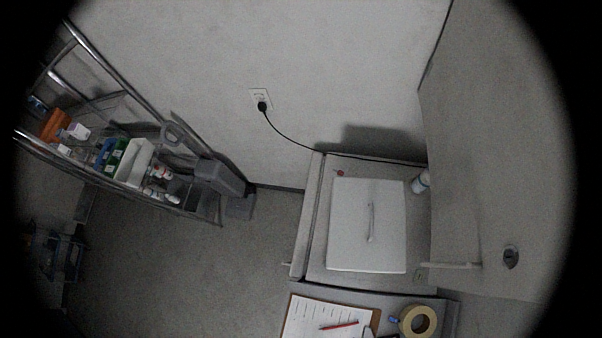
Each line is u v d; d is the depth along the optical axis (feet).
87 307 5.022
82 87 2.287
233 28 1.434
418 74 1.496
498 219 0.573
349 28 1.286
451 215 0.953
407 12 1.025
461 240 0.813
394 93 1.794
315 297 1.986
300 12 1.235
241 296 4.745
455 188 0.947
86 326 4.685
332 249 1.709
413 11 1.001
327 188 2.618
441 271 0.934
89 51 1.472
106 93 2.460
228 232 5.484
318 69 1.751
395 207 1.755
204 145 3.863
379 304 1.844
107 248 5.917
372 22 1.187
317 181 2.697
